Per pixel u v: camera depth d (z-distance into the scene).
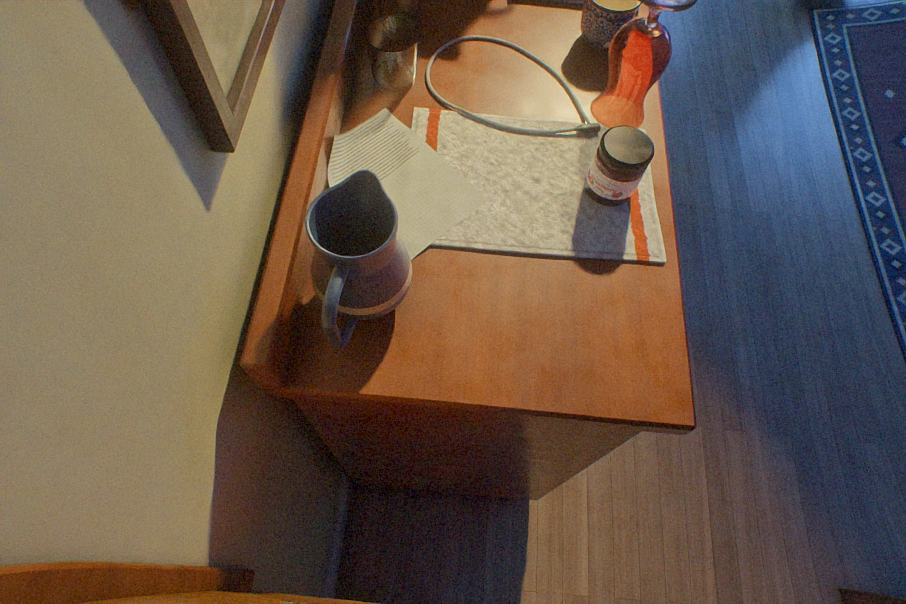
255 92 0.567
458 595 1.314
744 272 1.725
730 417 1.525
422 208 0.702
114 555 0.386
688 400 0.614
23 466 0.294
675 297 0.668
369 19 0.852
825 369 1.597
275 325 0.556
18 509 0.295
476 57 0.826
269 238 0.654
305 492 0.970
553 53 0.837
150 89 0.376
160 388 0.432
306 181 0.631
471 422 0.731
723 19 2.233
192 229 0.460
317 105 0.680
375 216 0.572
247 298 0.601
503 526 1.383
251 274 0.606
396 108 0.777
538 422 0.702
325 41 0.729
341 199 0.552
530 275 0.673
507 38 0.846
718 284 1.702
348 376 0.609
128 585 0.378
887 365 1.611
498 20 0.863
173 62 0.395
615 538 1.381
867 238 1.797
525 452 0.866
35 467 0.302
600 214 0.709
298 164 0.641
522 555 1.356
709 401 1.542
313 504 1.047
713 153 1.925
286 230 0.603
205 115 0.442
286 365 0.598
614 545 1.374
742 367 1.589
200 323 0.492
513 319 0.647
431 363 0.619
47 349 0.302
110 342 0.360
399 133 0.756
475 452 0.899
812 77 2.109
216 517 0.571
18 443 0.289
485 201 0.710
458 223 0.695
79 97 0.308
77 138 0.309
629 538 1.382
